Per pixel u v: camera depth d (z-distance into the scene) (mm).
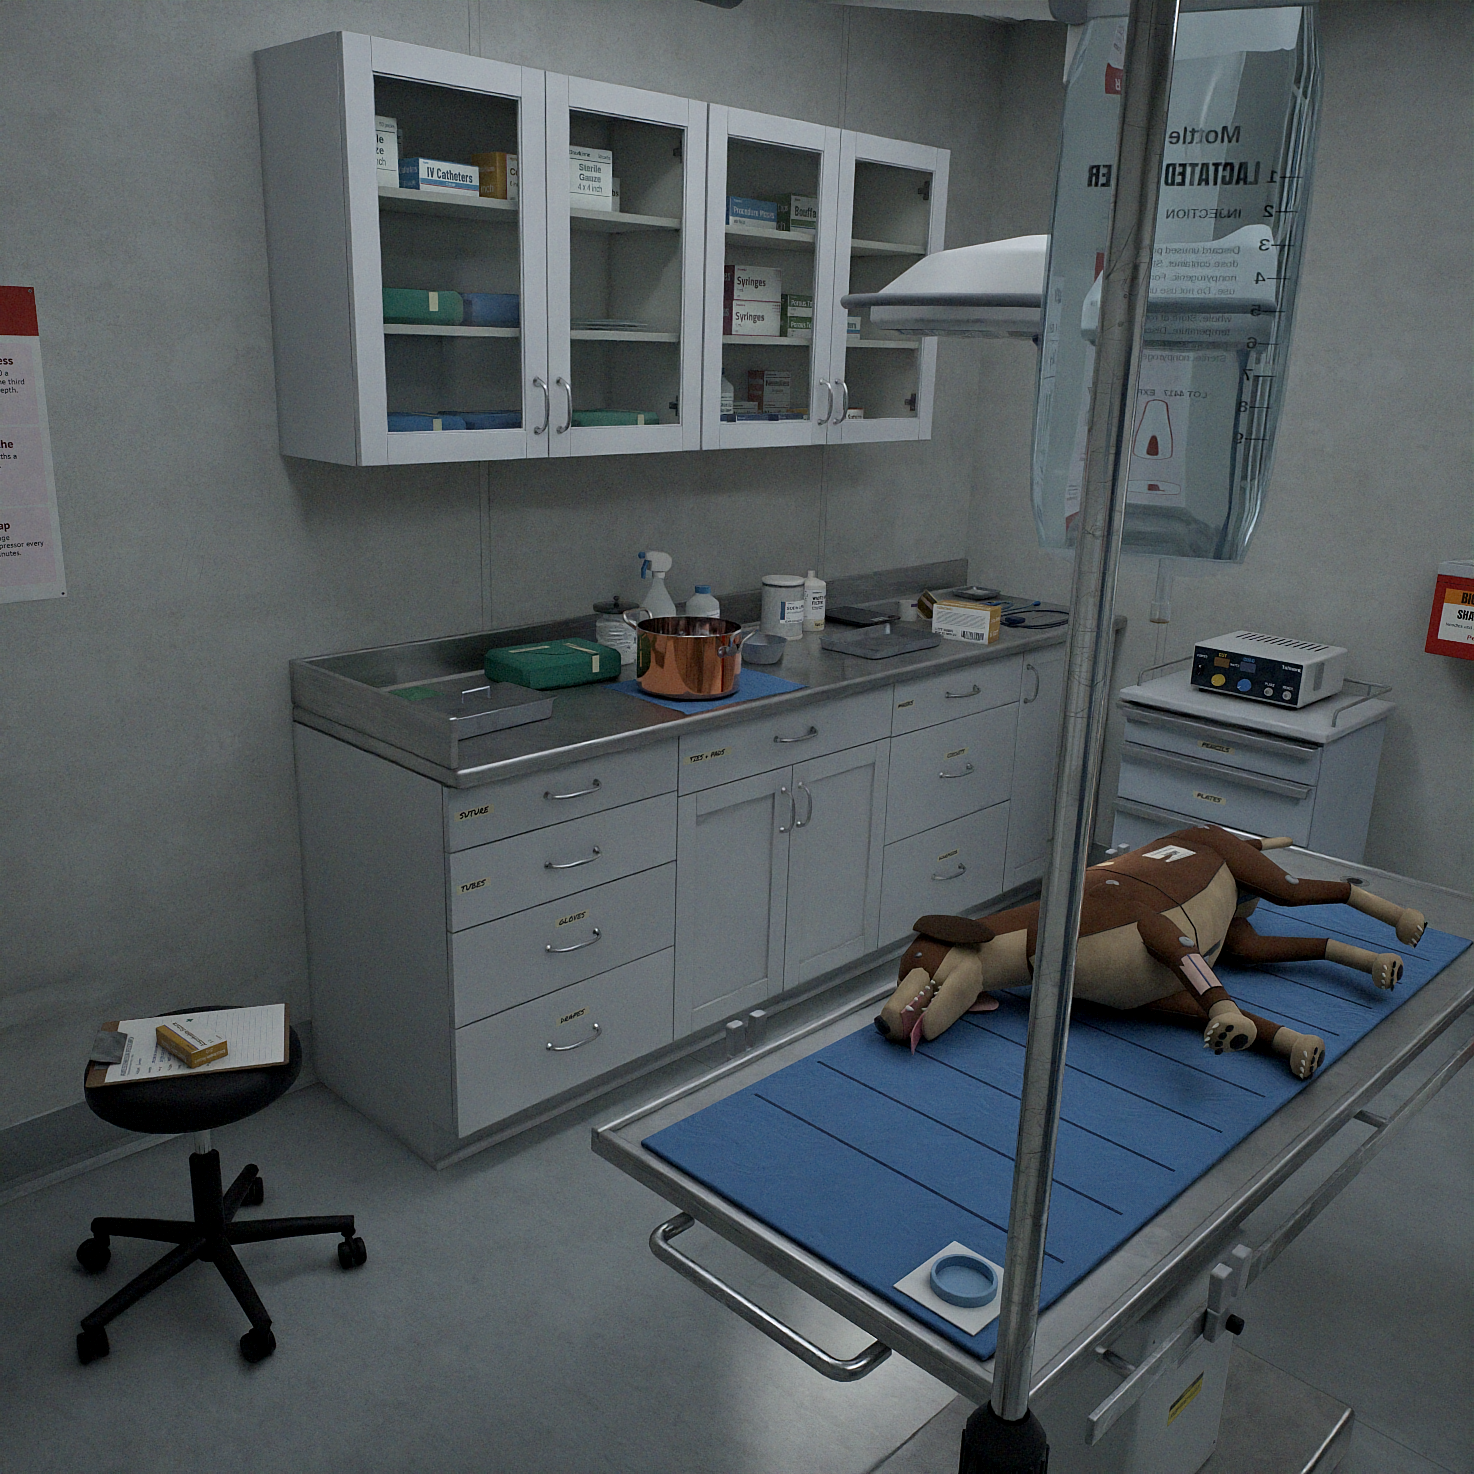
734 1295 1292
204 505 2740
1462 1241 2750
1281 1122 1565
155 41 2488
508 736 2782
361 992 2978
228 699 2866
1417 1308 2551
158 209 2555
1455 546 3558
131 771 2752
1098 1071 1648
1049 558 4421
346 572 2998
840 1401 2285
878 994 1826
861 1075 1623
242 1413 2221
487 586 3273
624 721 2916
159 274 2582
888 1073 1629
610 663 3235
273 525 2853
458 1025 2726
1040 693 4059
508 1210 2756
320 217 2555
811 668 3441
